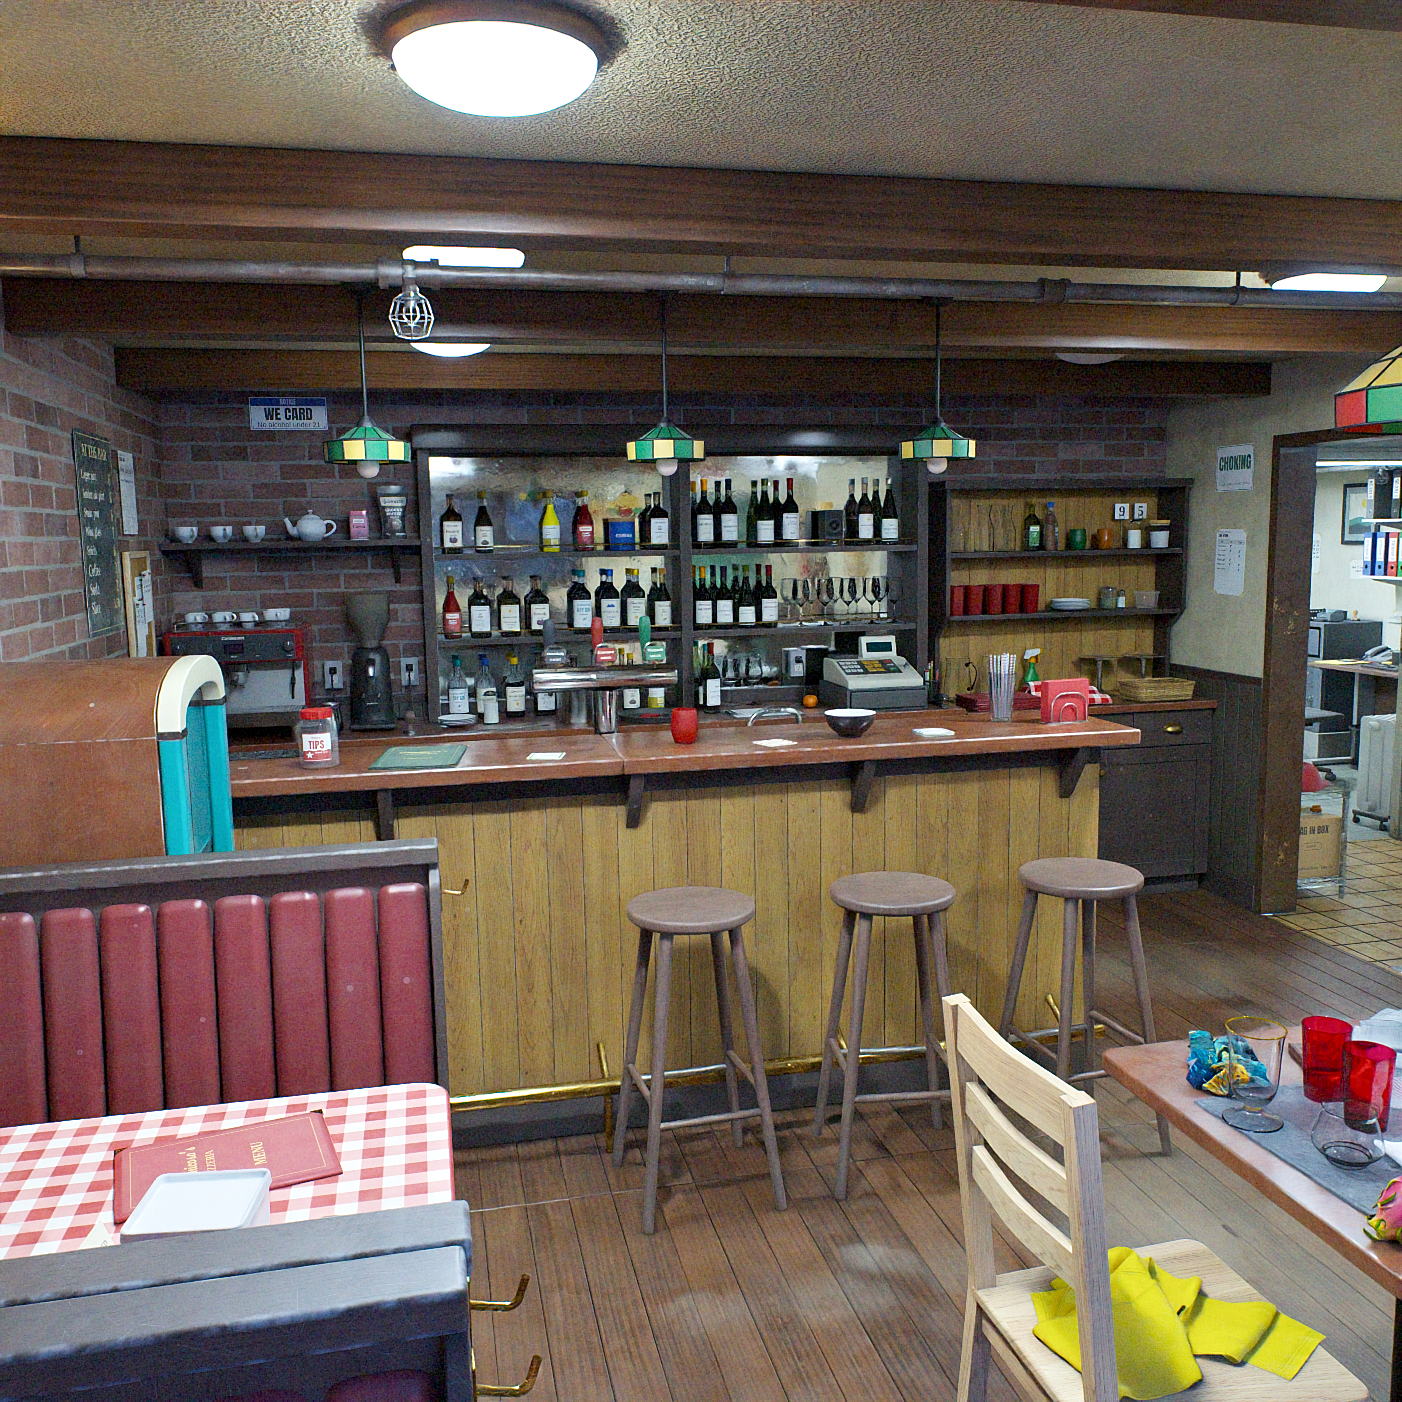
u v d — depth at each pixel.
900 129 2.099
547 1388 2.522
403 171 2.184
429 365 4.521
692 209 2.300
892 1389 2.501
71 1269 1.071
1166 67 1.836
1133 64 1.821
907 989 3.767
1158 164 2.330
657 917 3.086
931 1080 3.542
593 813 3.487
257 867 2.455
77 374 3.798
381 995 2.553
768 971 3.661
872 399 5.673
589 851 3.498
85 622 3.759
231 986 2.467
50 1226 1.754
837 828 3.653
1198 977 4.742
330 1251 1.092
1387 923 5.338
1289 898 5.505
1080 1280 1.686
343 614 5.285
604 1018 3.568
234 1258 1.084
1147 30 1.697
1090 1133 1.641
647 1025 3.599
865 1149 3.471
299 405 5.136
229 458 5.108
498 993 3.491
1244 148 2.240
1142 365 5.134
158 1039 2.454
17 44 1.677
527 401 5.340
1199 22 1.673
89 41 1.671
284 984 2.490
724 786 3.562
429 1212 1.152
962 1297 2.796
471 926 3.451
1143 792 5.701
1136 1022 4.324
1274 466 5.259
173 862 2.426
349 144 2.127
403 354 4.497
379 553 5.287
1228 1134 1.959
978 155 2.253
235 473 5.121
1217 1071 2.105
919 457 3.580
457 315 3.377
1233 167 2.358
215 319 3.247
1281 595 5.308
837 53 1.759
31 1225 1.757
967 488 5.560
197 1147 1.958
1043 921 3.840
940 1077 3.819
